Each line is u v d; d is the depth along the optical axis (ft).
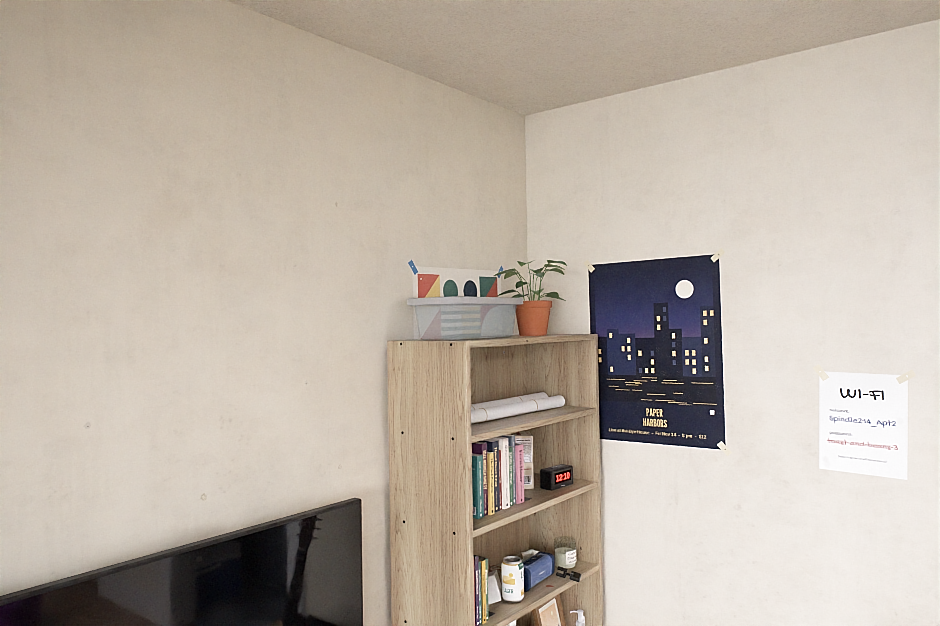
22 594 3.916
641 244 7.730
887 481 6.276
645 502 7.710
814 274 6.643
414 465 6.414
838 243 6.515
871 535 6.355
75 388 4.537
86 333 4.596
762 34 6.293
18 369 4.283
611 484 7.965
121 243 4.785
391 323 6.795
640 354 7.729
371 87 6.647
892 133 6.244
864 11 5.849
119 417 4.752
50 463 4.413
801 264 6.714
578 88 7.690
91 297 4.625
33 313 4.354
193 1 5.235
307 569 5.444
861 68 6.393
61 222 4.490
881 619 6.308
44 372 4.396
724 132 7.163
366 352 6.532
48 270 4.425
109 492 4.691
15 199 4.288
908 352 6.173
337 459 6.235
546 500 7.056
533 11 5.742
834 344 6.539
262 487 5.623
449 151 7.530
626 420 7.842
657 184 7.612
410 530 6.447
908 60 6.166
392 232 6.830
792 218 6.763
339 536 5.700
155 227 4.974
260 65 5.685
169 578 4.574
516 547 8.185
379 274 6.682
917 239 6.129
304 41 6.038
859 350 6.411
